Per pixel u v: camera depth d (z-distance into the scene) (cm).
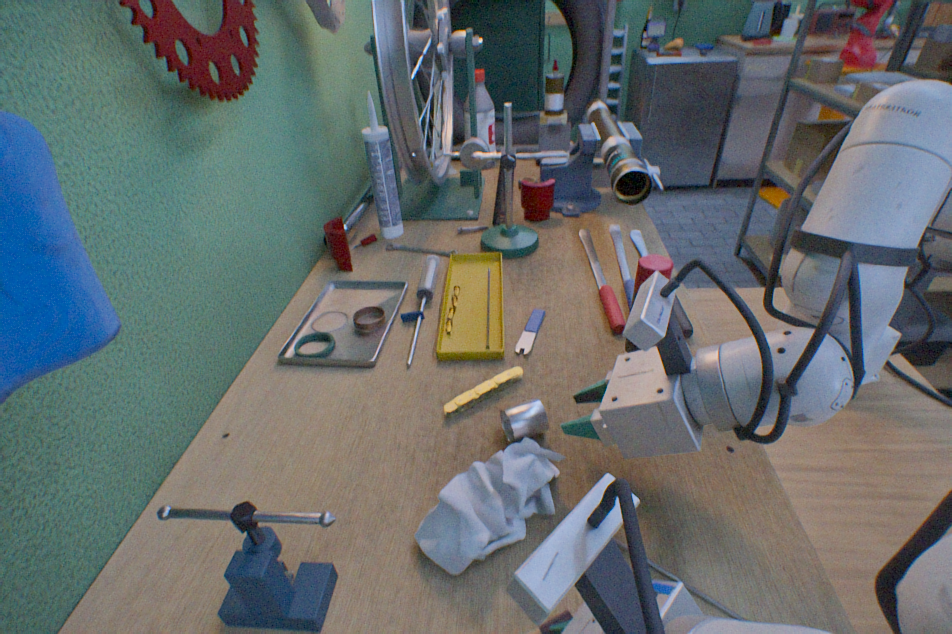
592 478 53.7
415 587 45.1
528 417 56.3
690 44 346.8
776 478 52.7
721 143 335.2
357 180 121.8
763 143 328.0
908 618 17.5
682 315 73.4
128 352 51.4
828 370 37.0
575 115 158.9
